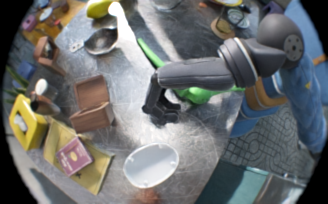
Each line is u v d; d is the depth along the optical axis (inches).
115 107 14.35
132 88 14.92
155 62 14.56
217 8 18.82
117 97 14.59
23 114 10.35
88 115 10.92
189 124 14.64
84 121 10.91
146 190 12.78
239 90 15.59
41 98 9.81
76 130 10.86
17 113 11.11
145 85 15.11
